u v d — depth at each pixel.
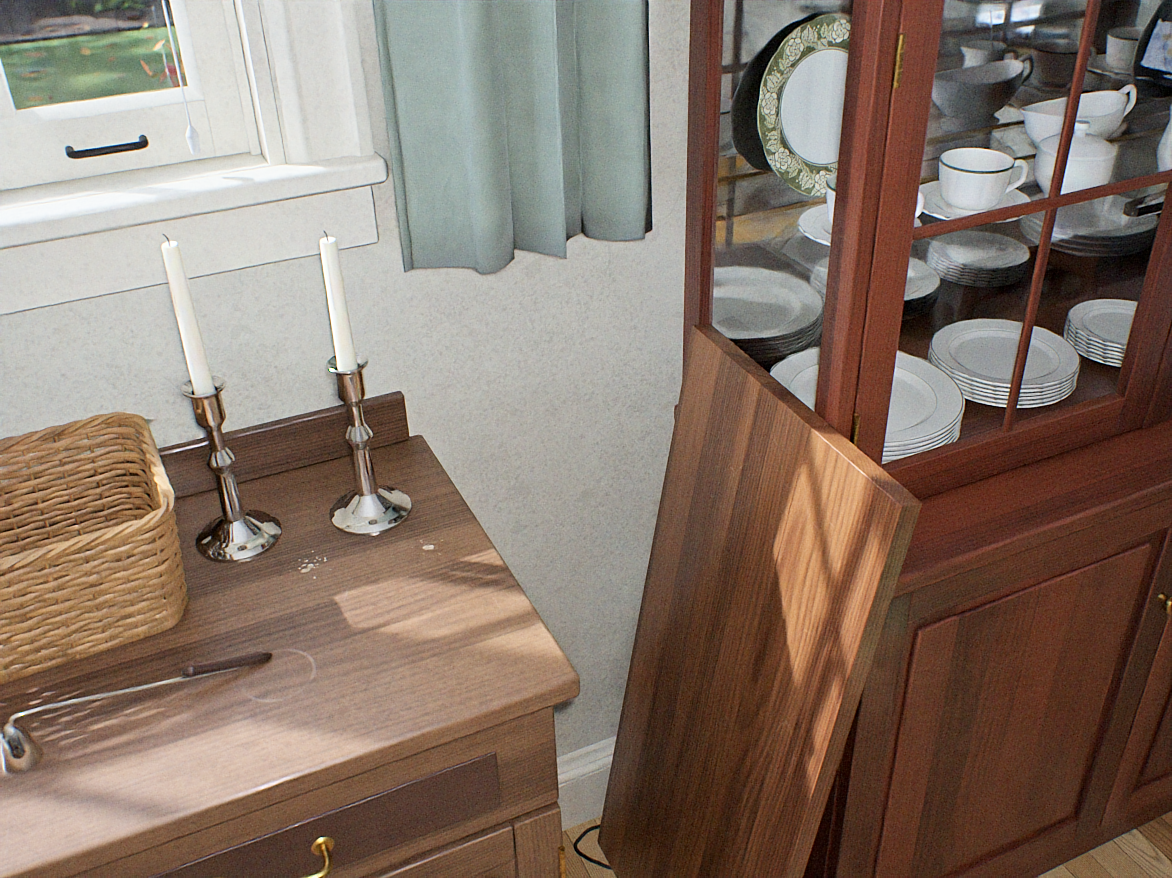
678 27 1.393
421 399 1.493
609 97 1.293
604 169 1.339
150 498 1.289
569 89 1.296
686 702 1.636
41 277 1.201
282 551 1.277
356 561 1.258
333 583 1.226
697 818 1.642
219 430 1.221
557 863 1.247
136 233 1.221
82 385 1.293
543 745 1.145
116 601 1.115
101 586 1.097
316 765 1.012
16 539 1.263
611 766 1.905
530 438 1.601
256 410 1.400
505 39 1.241
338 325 1.196
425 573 1.236
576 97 1.315
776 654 1.405
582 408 1.614
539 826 1.203
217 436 1.221
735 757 1.524
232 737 1.042
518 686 1.087
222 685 1.099
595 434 1.647
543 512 1.677
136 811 0.973
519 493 1.640
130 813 0.971
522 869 1.226
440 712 1.061
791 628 1.369
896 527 1.175
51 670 1.123
